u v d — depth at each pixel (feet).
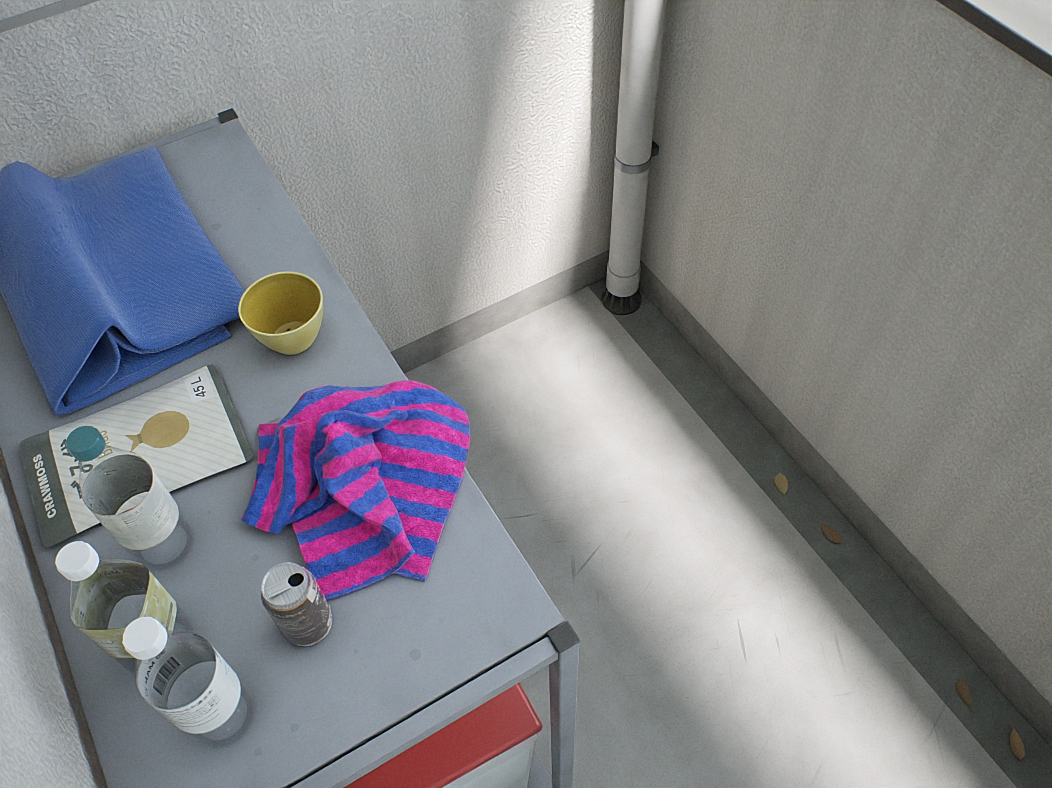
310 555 3.251
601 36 5.994
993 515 5.206
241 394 3.722
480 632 3.129
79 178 4.399
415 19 5.182
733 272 6.475
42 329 3.689
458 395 7.306
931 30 4.128
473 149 6.112
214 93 4.864
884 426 5.732
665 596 6.305
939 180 4.473
